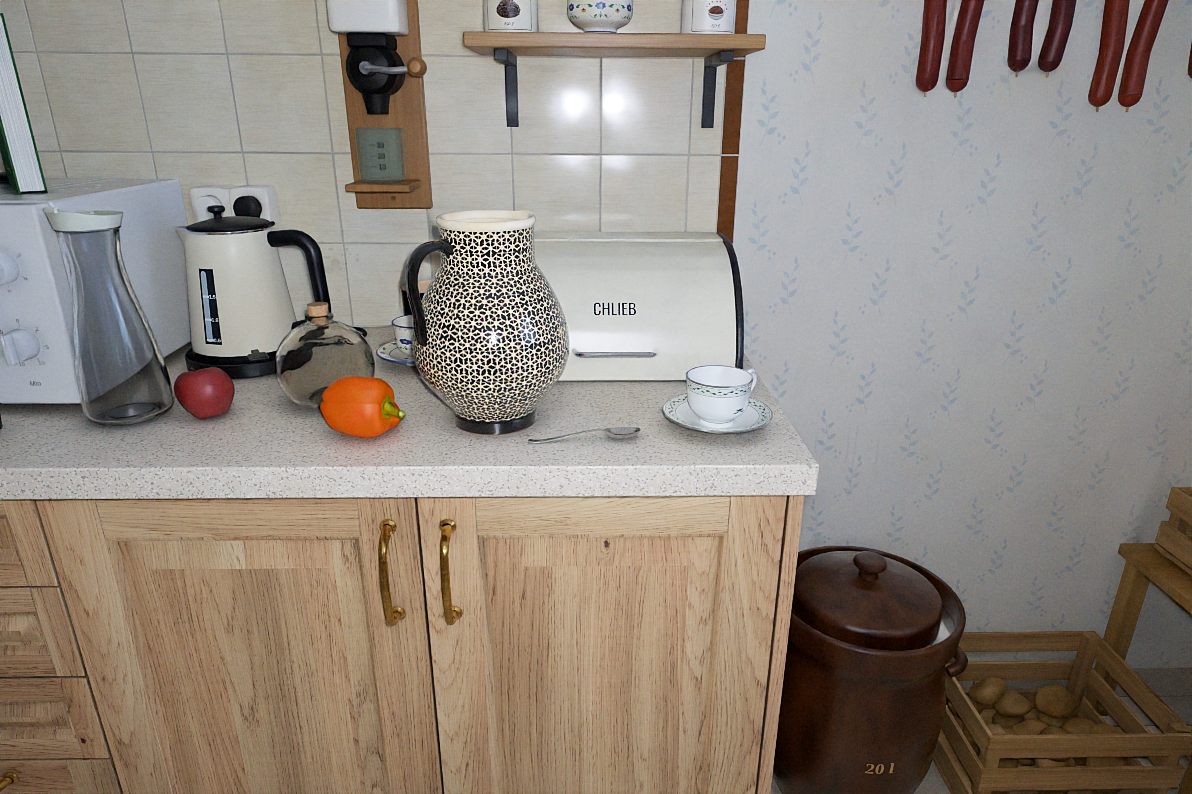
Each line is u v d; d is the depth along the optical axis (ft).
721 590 3.234
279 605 3.209
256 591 3.181
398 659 3.320
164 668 3.328
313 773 3.550
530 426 3.210
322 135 4.255
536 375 2.951
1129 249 4.626
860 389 4.917
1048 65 3.865
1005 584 5.493
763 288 4.661
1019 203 4.510
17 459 2.880
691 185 4.400
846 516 5.257
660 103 4.235
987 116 4.329
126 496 2.857
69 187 3.585
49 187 3.577
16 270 3.054
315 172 4.325
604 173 4.364
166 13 4.018
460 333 2.843
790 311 4.717
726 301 3.716
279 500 3.026
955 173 4.439
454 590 3.197
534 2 3.725
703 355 3.697
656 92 4.214
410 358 3.965
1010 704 5.332
